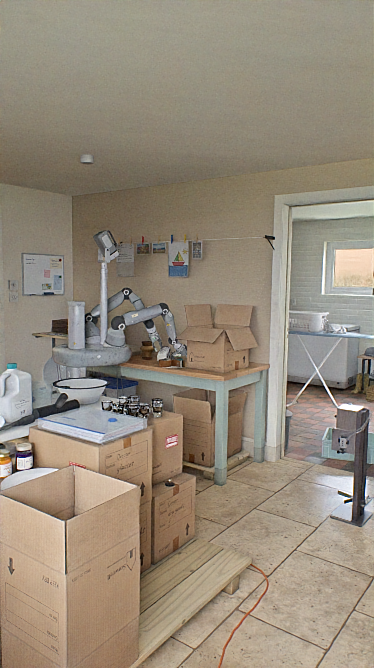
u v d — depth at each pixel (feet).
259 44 6.010
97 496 6.168
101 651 5.426
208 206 13.926
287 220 12.858
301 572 8.290
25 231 15.713
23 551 5.321
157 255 15.108
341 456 13.570
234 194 13.422
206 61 6.486
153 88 7.415
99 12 5.346
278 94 7.592
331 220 23.715
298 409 18.838
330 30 5.666
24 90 7.577
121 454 7.070
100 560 5.307
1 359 15.303
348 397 20.922
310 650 6.557
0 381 7.899
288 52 6.210
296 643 6.677
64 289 17.055
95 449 6.757
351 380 22.562
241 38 5.868
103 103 8.073
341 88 7.338
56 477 6.159
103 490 6.097
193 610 6.833
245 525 9.845
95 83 7.260
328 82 7.123
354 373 22.830
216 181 13.715
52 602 5.098
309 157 11.385
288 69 6.702
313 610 7.345
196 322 12.596
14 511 5.365
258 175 12.972
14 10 5.339
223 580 7.514
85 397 9.090
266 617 7.176
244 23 5.530
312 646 6.628
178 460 8.655
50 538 5.037
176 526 8.283
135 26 5.625
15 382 8.013
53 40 5.984
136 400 8.855
